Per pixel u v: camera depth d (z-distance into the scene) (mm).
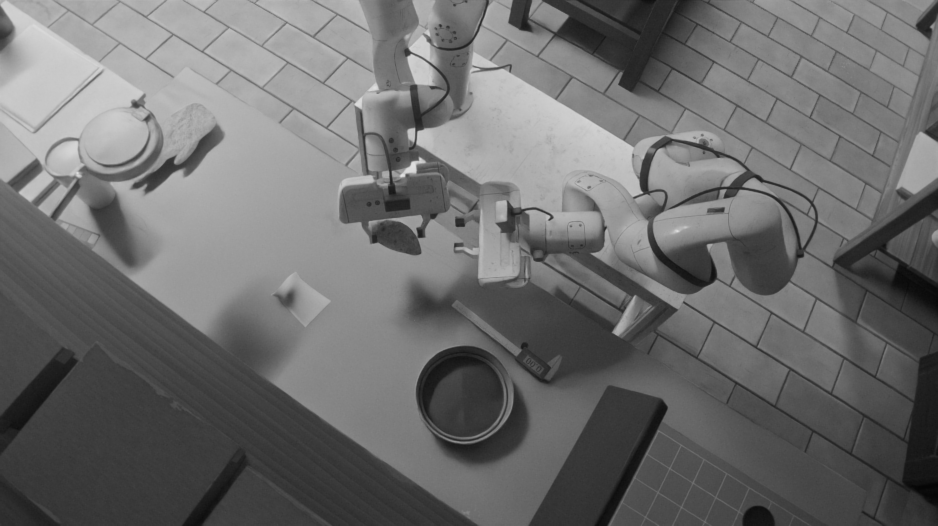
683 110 2481
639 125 2426
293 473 550
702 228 928
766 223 892
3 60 1364
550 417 1185
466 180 1468
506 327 1247
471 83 1551
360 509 545
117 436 496
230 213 1280
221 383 574
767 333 2134
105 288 597
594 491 756
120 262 1213
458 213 2190
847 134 2534
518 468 1142
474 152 1472
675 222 956
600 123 2409
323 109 2301
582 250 1139
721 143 1179
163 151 1289
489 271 1125
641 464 1143
